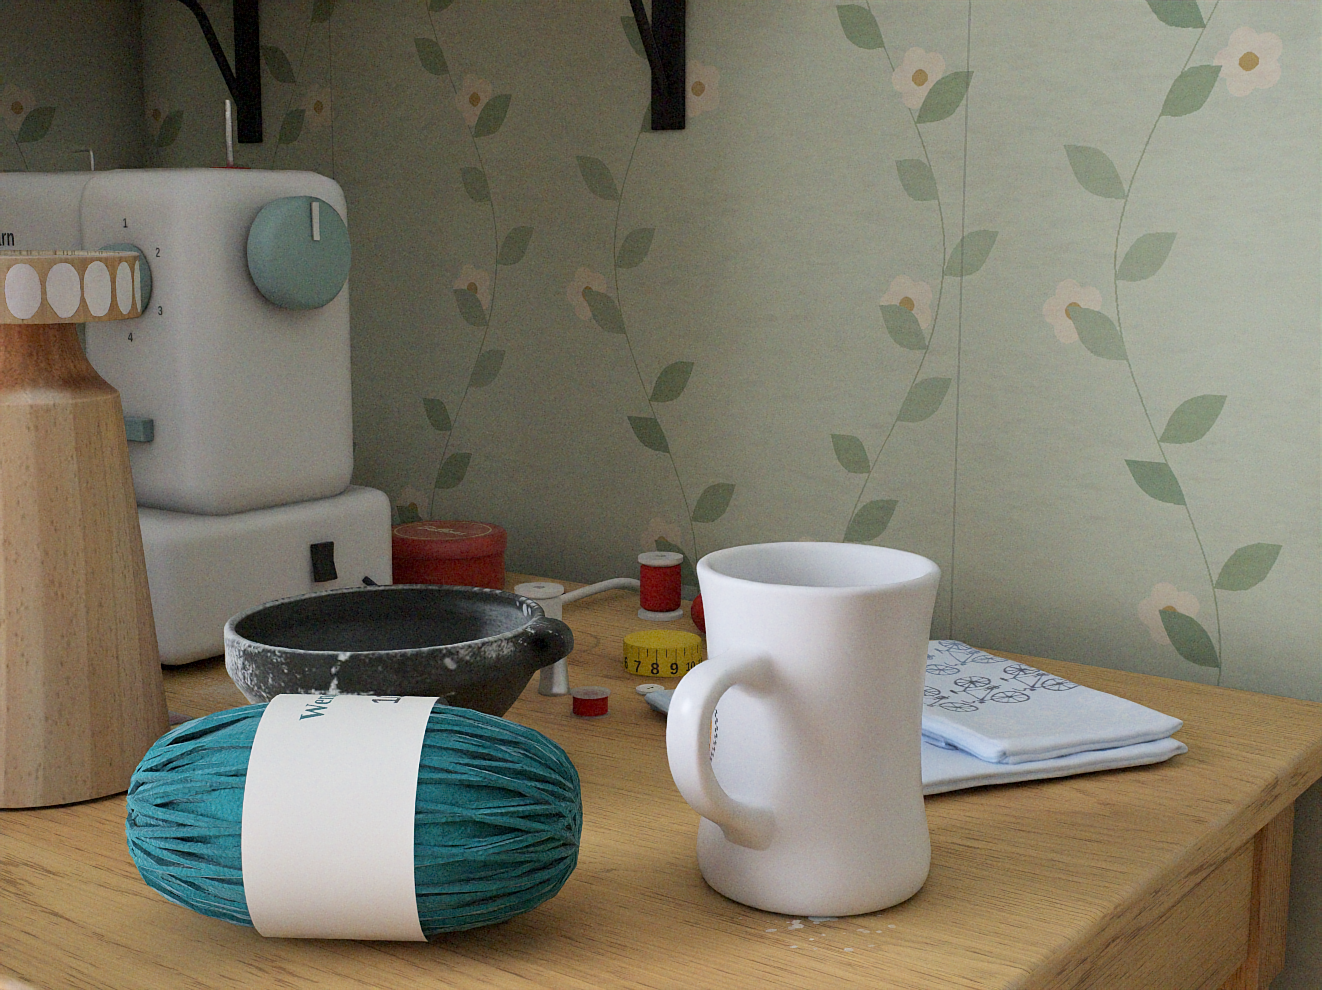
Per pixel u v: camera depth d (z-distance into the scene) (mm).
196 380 927
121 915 620
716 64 1093
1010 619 1021
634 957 586
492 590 802
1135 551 970
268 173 958
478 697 710
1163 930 771
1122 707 822
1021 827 712
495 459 1246
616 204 1153
